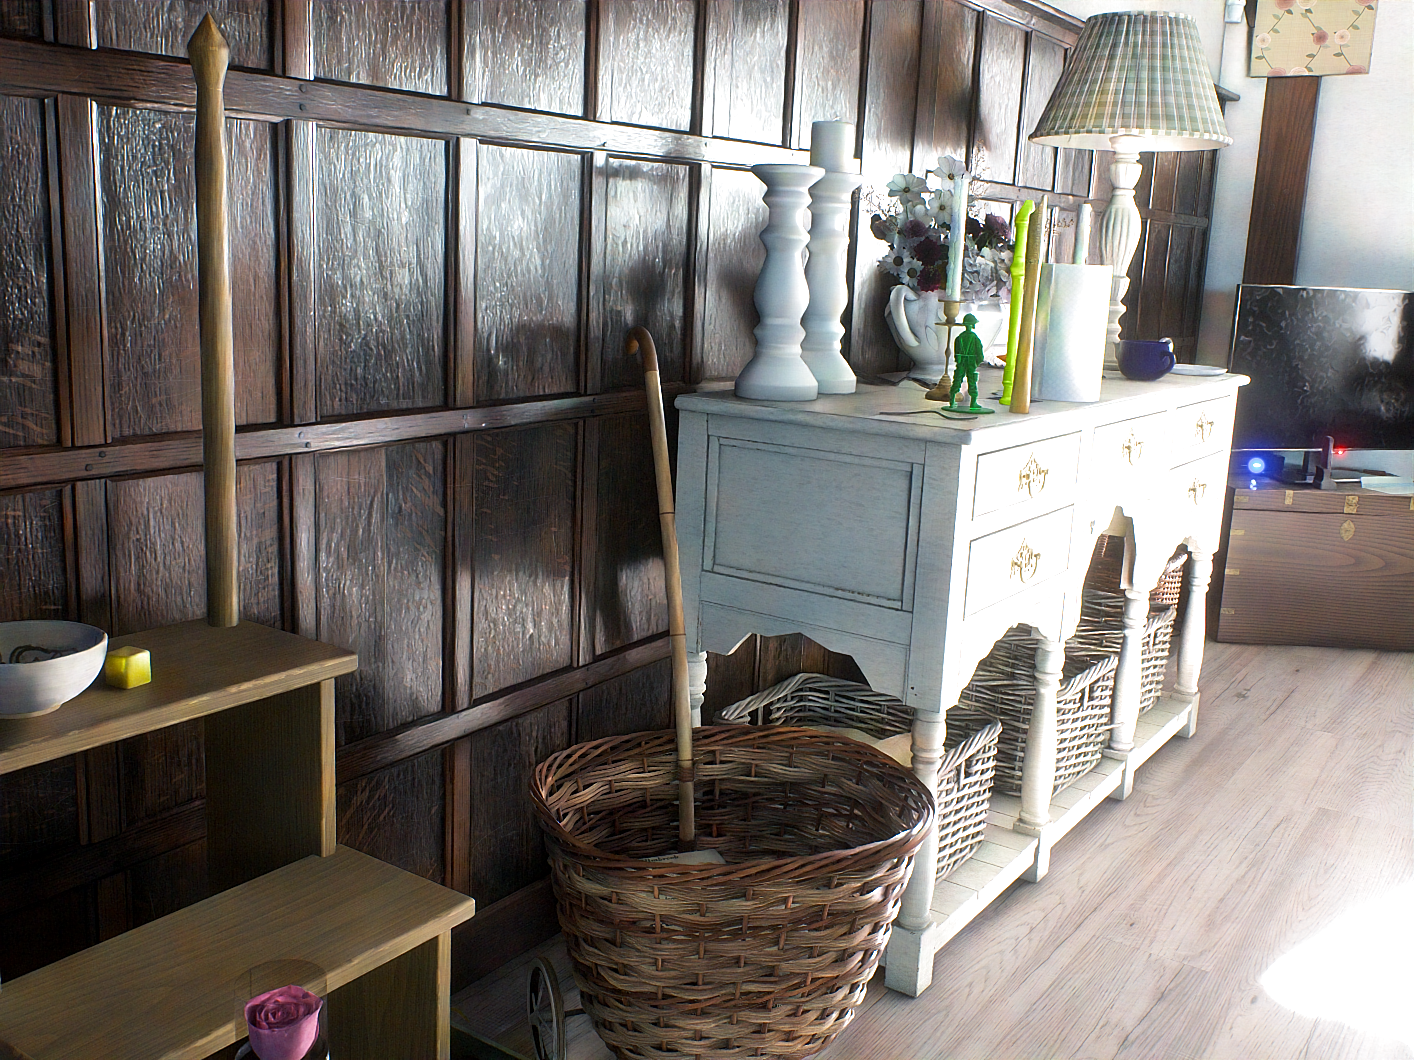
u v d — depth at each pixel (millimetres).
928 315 2483
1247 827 2769
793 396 2132
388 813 1870
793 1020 1674
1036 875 2470
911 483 1964
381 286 1720
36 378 1367
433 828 1948
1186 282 4631
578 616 2142
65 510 1407
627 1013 1634
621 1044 1677
